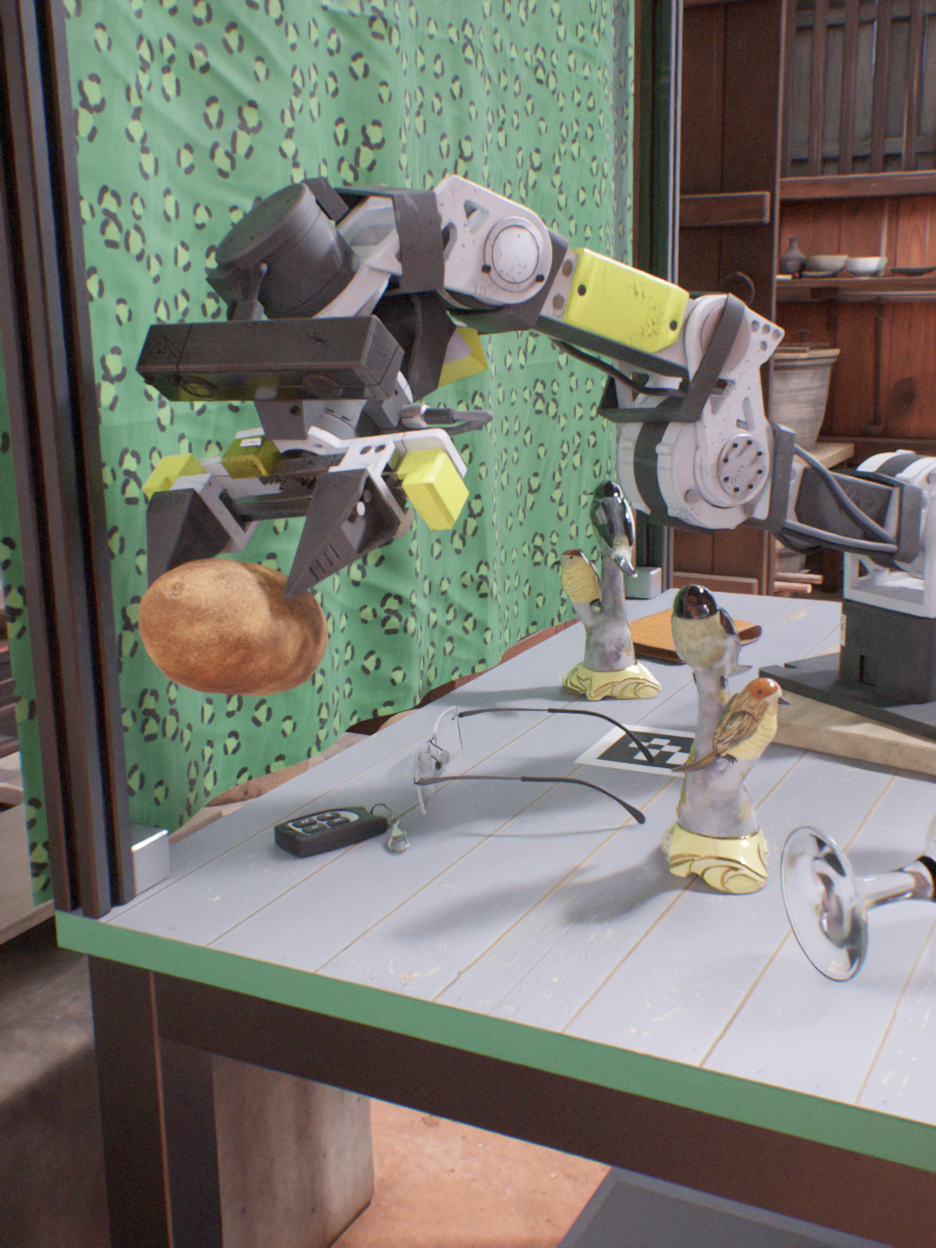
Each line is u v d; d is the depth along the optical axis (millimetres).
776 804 858
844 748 934
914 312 4666
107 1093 757
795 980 645
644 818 829
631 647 1083
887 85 4649
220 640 592
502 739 987
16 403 669
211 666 600
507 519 1203
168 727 820
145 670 796
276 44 848
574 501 1307
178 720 831
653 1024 610
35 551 684
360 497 628
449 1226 1649
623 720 1024
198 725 860
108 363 749
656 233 1356
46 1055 1197
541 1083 627
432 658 1105
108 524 759
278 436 672
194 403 831
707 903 725
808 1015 615
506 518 1201
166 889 754
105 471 754
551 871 767
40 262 645
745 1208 1304
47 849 738
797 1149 576
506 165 1138
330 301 691
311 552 614
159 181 780
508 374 1179
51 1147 1192
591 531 1336
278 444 680
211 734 878
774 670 1045
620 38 1324
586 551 1334
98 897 717
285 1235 1530
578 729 1006
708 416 813
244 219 710
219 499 690
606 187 1302
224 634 591
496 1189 1714
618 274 769
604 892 740
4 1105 1147
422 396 733
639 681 1073
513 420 1198
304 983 664
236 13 818
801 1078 567
